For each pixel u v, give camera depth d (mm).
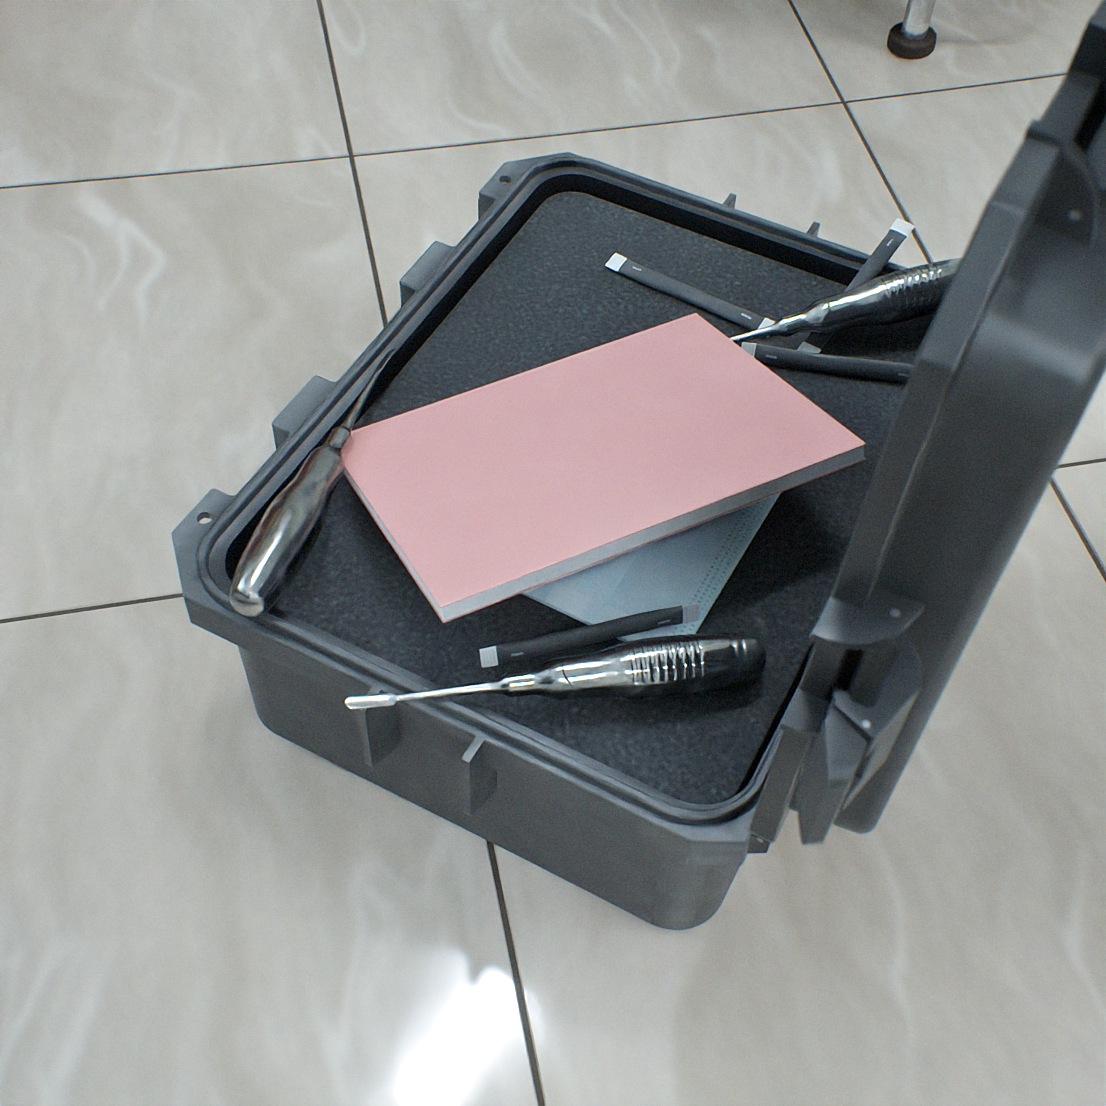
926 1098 711
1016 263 412
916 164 1162
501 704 697
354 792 803
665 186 920
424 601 734
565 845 739
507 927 759
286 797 801
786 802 584
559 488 723
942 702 850
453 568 681
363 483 749
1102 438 983
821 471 719
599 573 744
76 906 760
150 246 1078
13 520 916
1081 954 759
